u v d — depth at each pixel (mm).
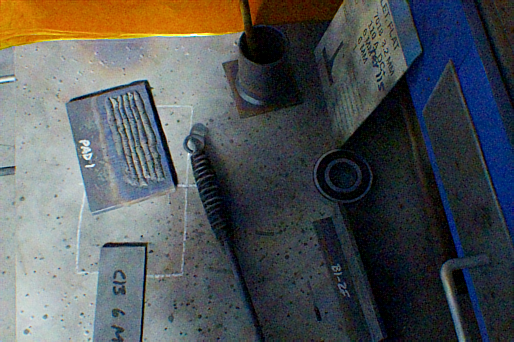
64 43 807
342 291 683
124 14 828
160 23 824
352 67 708
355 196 715
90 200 712
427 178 699
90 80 787
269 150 755
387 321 671
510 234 456
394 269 701
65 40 809
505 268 465
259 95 761
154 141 742
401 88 744
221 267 696
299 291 688
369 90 672
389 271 699
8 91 1813
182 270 693
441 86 538
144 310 675
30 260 693
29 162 740
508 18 451
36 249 698
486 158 478
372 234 716
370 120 775
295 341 666
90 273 689
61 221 712
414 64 606
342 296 681
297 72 800
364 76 682
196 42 814
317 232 709
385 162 753
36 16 823
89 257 696
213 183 736
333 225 710
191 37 817
